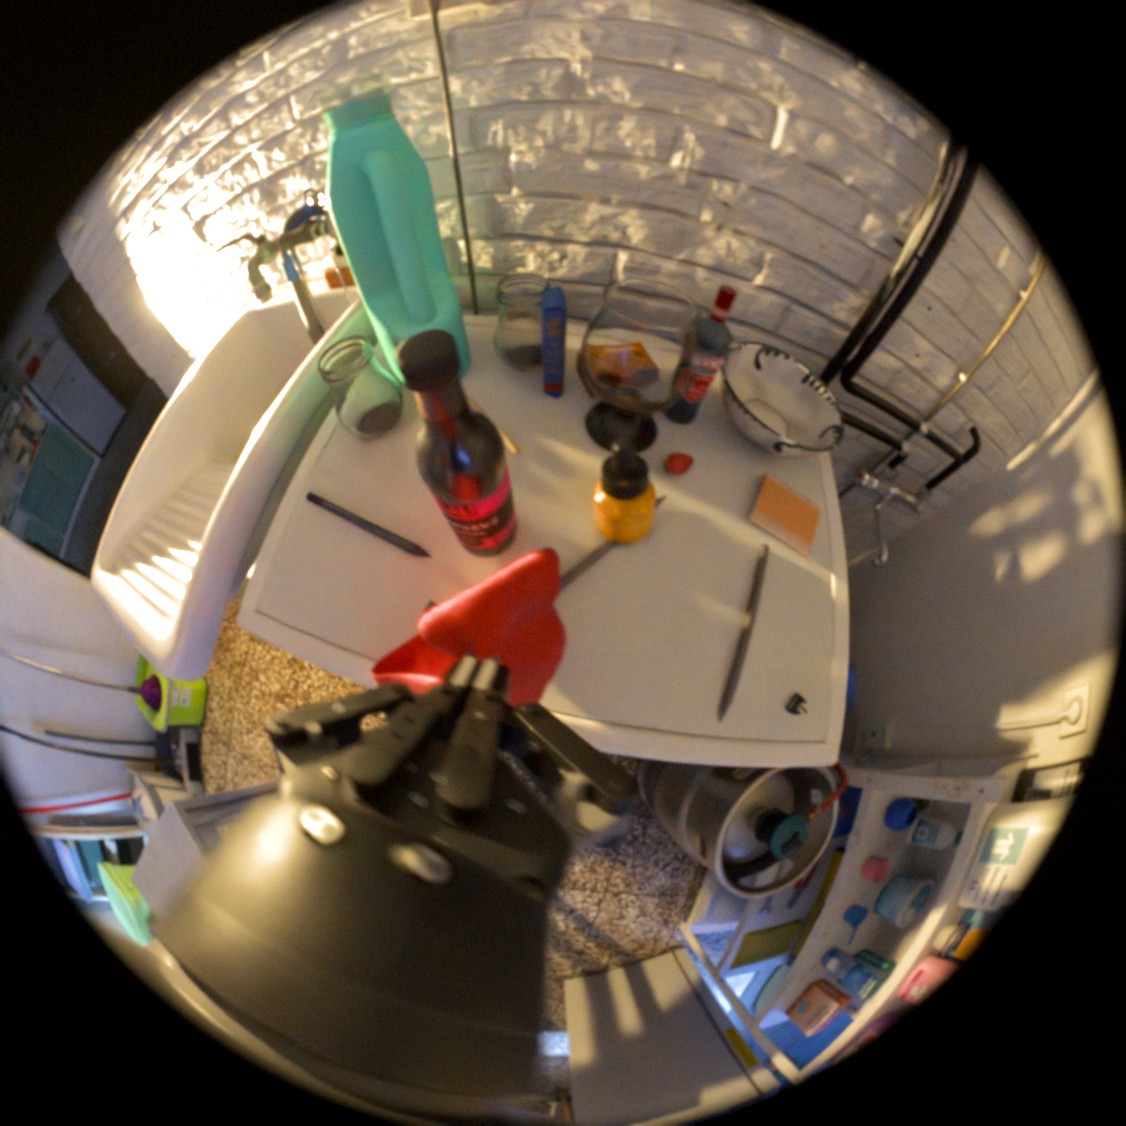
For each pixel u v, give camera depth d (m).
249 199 0.257
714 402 0.361
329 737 0.100
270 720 0.090
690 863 0.838
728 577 0.289
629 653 0.269
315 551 0.301
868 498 0.666
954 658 0.437
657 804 0.729
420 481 0.325
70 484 1.251
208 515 0.368
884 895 0.250
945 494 0.511
